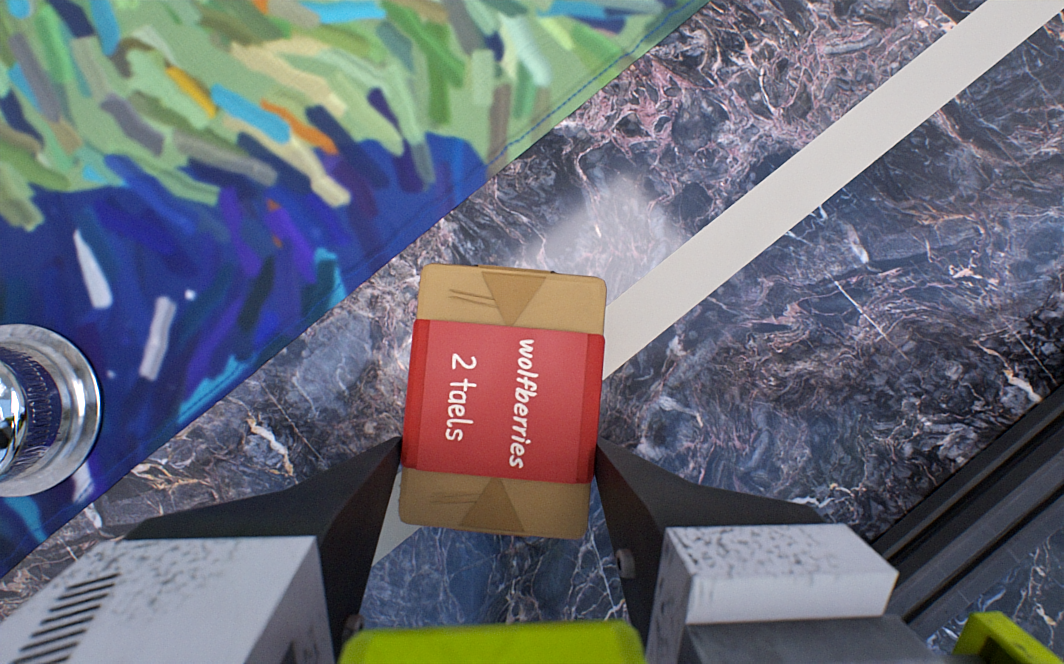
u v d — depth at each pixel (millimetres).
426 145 159
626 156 159
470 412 127
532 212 159
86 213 159
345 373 157
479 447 127
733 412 156
